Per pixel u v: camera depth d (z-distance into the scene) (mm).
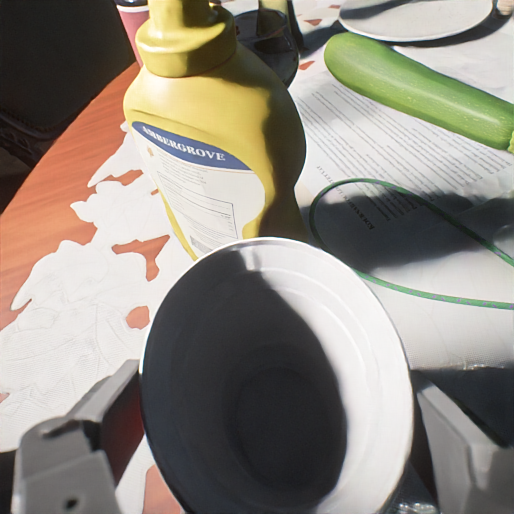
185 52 125
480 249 225
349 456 119
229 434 164
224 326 154
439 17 421
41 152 721
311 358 172
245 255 136
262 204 161
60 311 246
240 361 179
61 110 747
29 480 56
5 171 1665
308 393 186
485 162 271
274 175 147
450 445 79
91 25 788
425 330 198
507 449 71
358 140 312
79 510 50
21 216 322
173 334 126
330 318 137
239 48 145
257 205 162
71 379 213
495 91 325
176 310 128
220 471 114
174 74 132
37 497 53
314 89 378
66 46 744
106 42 821
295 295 144
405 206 256
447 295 206
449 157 280
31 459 68
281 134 142
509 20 404
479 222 238
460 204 249
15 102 676
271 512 99
